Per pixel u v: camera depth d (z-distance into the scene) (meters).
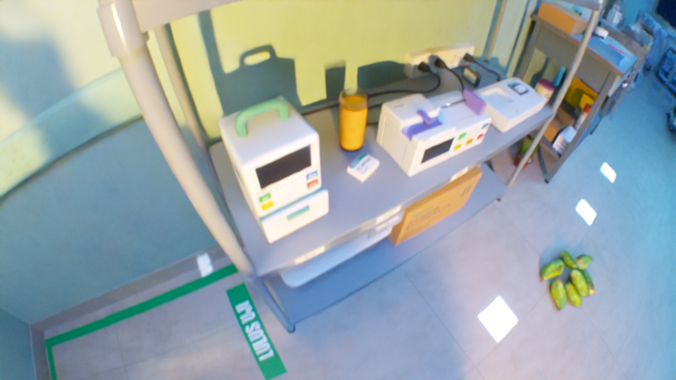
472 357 0.820
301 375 0.808
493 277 1.019
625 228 1.104
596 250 1.043
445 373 0.793
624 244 1.037
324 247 0.526
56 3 0.269
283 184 0.438
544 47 1.041
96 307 0.858
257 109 0.387
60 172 0.486
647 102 2.373
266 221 0.450
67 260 0.645
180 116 0.610
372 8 0.665
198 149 0.653
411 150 0.568
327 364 0.836
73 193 0.543
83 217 0.604
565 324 0.837
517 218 1.200
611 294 0.873
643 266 0.922
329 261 0.785
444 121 0.608
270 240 0.489
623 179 1.361
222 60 0.574
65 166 0.488
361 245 0.817
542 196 1.281
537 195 1.287
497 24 0.885
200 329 0.892
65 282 0.687
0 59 0.236
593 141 1.613
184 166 0.245
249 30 0.557
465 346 0.850
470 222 1.195
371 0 0.645
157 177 0.683
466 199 1.062
